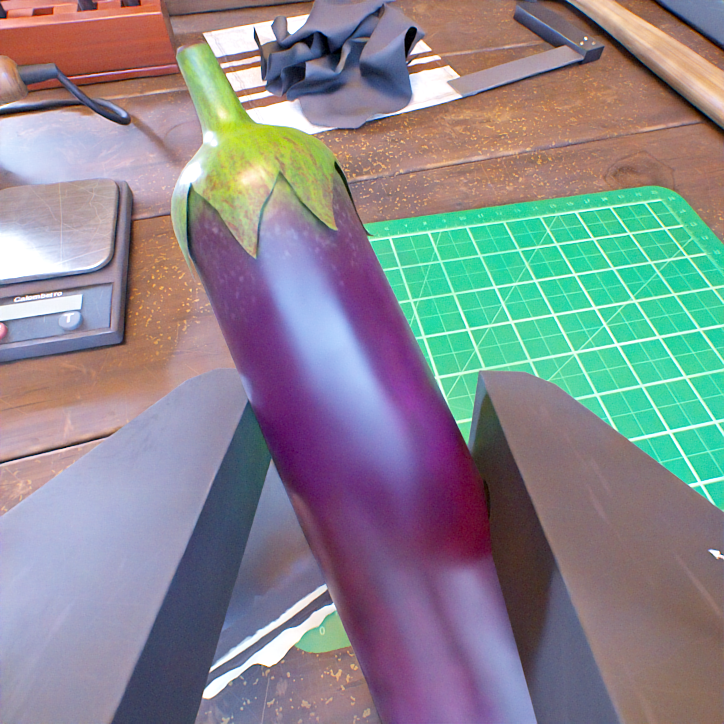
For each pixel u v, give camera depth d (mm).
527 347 239
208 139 75
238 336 76
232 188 67
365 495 77
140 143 328
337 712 160
